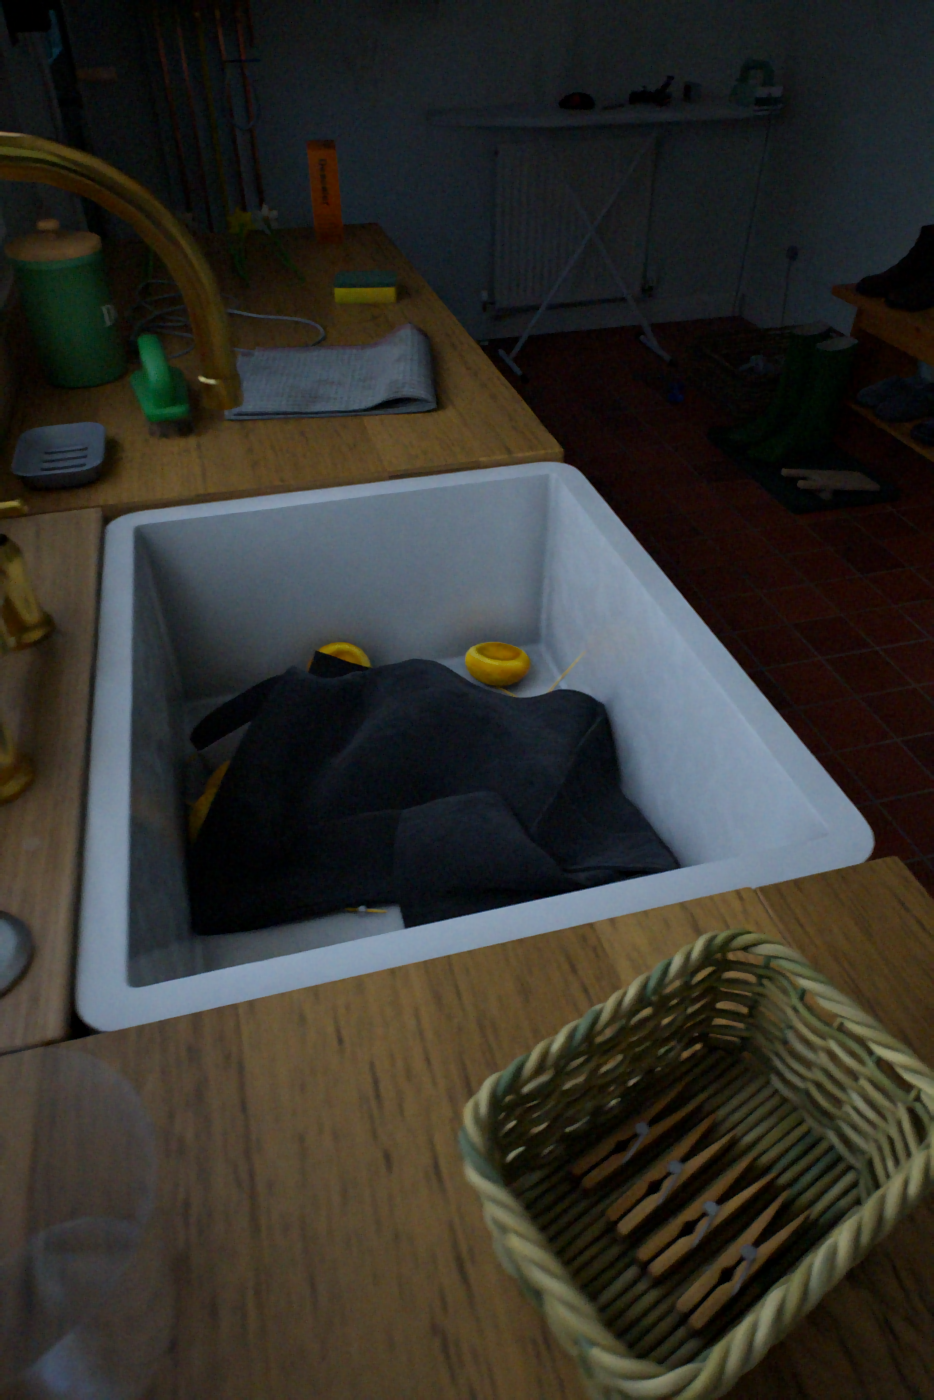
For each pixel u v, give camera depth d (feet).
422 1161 1.425
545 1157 1.393
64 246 3.593
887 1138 1.323
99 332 3.781
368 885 2.795
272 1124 1.471
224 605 3.303
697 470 10.029
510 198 12.090
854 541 8.842
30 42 6.242
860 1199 1.370
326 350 4.069
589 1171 1.373
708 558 8.615
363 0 10.638
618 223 12.641
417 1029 1.598
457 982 1.669
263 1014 1.621
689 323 13.818
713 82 12.098
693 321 13.889
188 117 10.872
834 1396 1.194
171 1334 1.251
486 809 2.839
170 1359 1.229
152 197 1.725
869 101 10.794
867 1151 1.370
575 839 2.900
